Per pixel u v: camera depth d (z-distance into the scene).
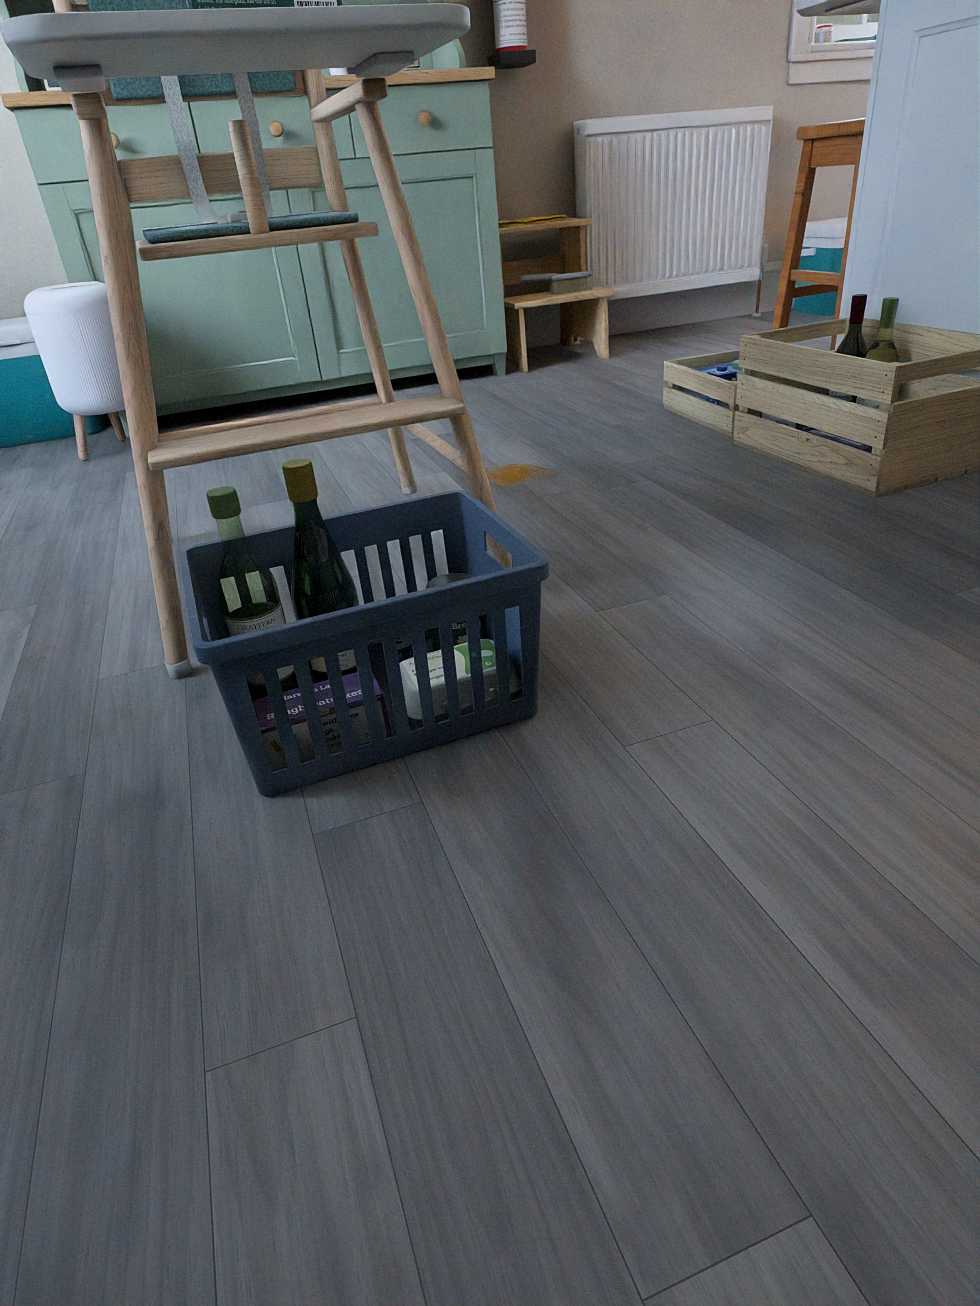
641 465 1.850
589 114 2.920
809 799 0.855
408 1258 0.519
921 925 0.707
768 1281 0.493
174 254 1.069
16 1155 0.597
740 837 0.816
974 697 0.987
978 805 0.828
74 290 2.058
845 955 0.687
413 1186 0.556
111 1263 0.530
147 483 1.099
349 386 2.862
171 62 0.872
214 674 0.829
